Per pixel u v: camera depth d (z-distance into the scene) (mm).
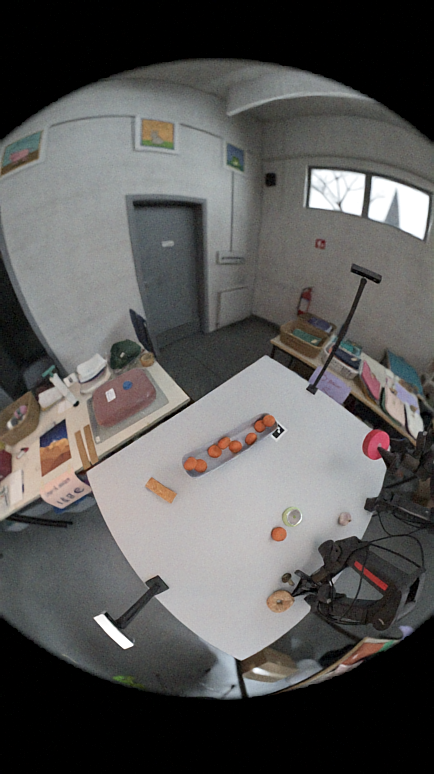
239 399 778
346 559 152
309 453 567
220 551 330
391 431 1309
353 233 1085
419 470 171
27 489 368
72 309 1154
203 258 1850
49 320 1016
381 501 278
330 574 161
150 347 1507
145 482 492
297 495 452
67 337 1256
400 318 1168
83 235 804
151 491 470
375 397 785
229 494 476
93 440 661
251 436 583
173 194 1019
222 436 583
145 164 597
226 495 473
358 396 876
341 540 214
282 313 2746
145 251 1435
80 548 572
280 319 2851
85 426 711
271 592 202
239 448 562
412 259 663
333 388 977
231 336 2729
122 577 497
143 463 545
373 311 1462
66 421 717
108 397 756
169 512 422
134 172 619
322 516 376
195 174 926
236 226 1772
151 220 1210
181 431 655
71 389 902
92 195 580
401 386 918
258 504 444
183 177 902
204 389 1889
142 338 1578
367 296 1434
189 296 2272
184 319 2473
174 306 2206
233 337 2706
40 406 768
